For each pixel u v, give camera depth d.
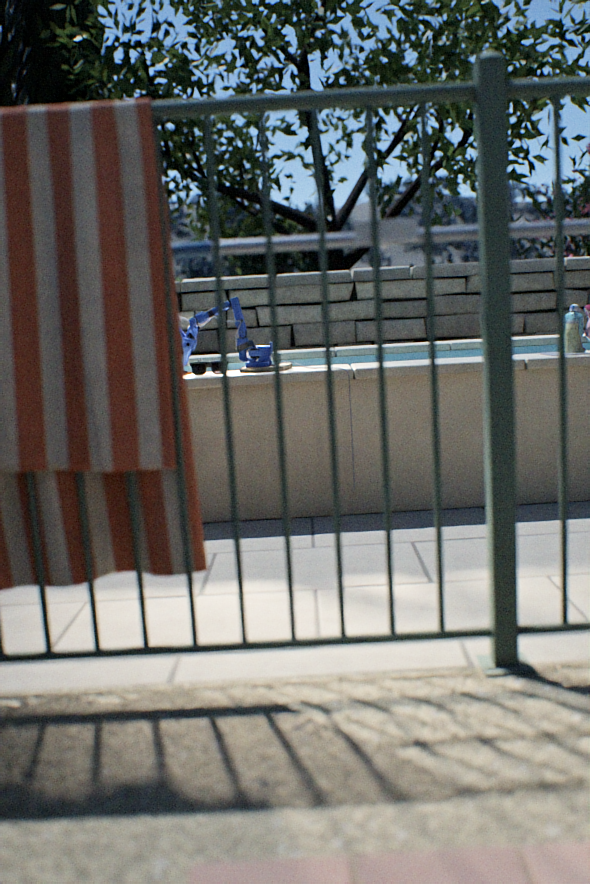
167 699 1.663
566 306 5.127
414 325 5.147
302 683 1.701
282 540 2.783
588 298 5.132
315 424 3.014
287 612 2.106
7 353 1.603
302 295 5.118
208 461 3.035
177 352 1.657
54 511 1.690
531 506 3.028
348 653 1.831
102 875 1.133
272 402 3.003
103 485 1.733
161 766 1.411
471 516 2.939
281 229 9.341
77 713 1.618
